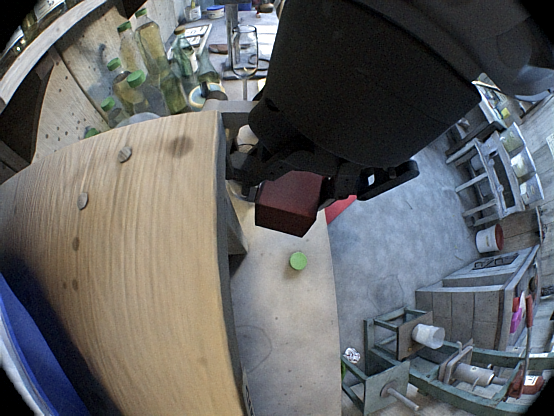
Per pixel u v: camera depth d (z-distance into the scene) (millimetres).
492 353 375
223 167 70
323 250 404
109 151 55
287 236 405
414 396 645
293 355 334
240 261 380
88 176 51
